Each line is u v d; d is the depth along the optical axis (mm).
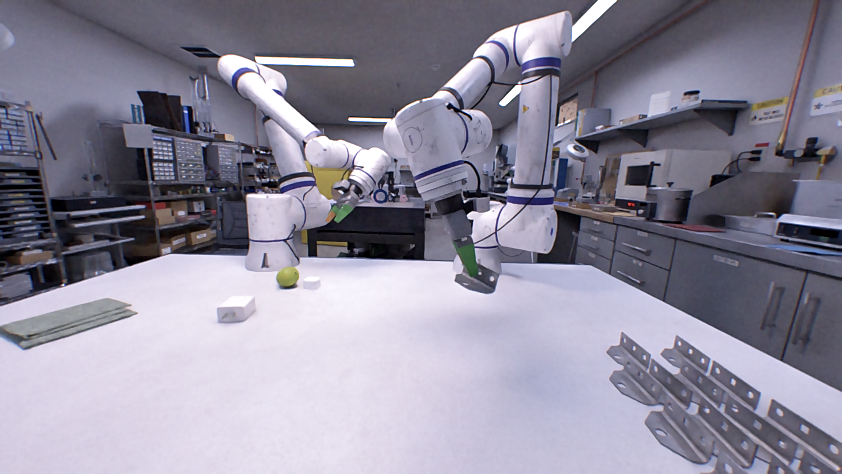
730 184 1570
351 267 1195
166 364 563
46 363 555
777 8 1698
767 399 524
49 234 2217
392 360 599
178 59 3831
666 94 2267
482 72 853
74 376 523
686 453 409
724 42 2000
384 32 2930
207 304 822
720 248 1255
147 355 589
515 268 1257
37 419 432
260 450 396
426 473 372
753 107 1803
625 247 1848
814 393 543
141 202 3054
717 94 2035
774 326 1051
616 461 397
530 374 570
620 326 775
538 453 405
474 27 2775
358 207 2275
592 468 386
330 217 1093
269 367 565
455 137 538
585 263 2301
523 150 972
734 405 502
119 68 3181
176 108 3290
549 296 962
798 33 1597
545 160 929
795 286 996
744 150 1848
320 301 866
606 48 3115
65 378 517
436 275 1132
